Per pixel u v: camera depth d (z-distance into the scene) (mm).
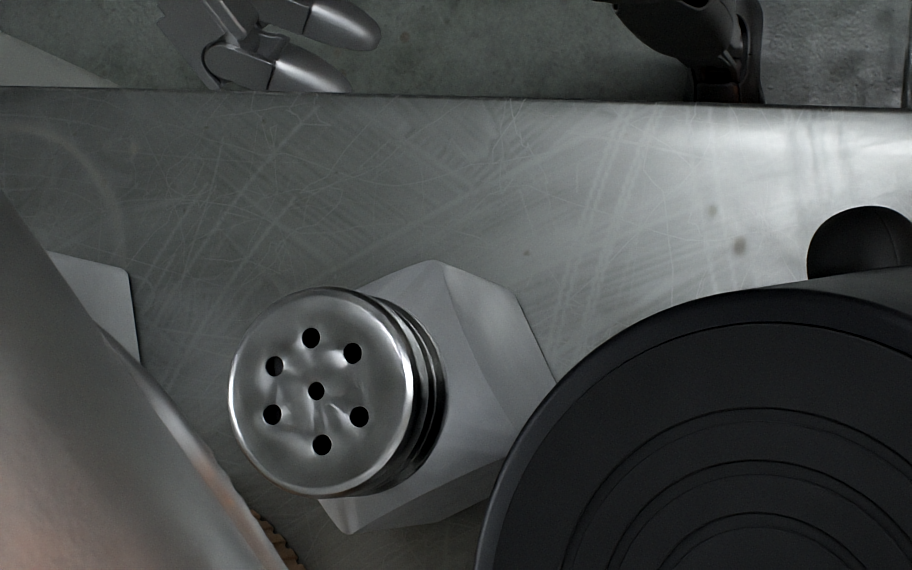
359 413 333
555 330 340
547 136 346
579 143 343
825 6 1182
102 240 387
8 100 403
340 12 584
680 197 333
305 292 258
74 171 393
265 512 360
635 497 220
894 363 197
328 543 353
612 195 339
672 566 216
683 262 331
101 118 392
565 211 343
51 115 398
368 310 253
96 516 50
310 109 369
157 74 1401
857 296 205
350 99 366
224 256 373
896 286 225
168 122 384
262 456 257
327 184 365
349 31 585
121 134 389
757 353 209
